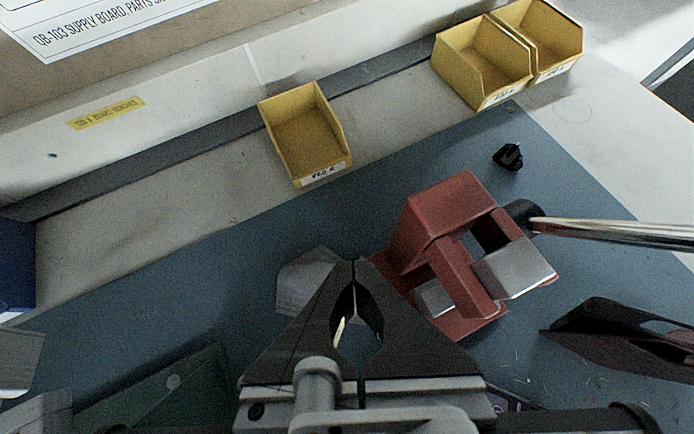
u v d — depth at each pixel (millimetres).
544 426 78
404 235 242
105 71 379
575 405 293
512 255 157
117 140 435
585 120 442
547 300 336
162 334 350
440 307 224
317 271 236
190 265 385
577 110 451
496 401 266
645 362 232
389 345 100
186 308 361
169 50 392
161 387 319
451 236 215
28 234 415
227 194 431
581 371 304
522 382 303
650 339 194
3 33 306
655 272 341
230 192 432
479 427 79
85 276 392
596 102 455
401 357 94
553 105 459
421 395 84
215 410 283
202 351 332
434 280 308
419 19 500
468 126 449
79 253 407
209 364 309
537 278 151
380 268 353
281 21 415
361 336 334
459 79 463
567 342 295
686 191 383
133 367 337
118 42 358
